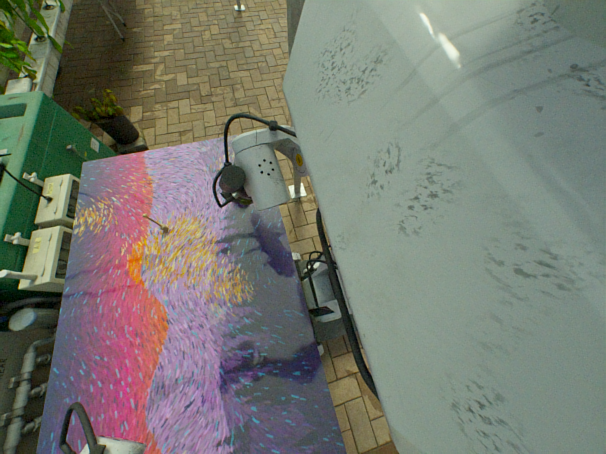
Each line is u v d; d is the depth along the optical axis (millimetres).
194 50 2301
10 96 913
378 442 1041
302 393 536
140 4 2638
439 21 52
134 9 2589
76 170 1005
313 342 583
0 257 665
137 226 706
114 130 1533
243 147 300
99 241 682
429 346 50
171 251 675
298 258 1240
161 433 499
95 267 648
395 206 58
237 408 521
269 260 672
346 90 74
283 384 543
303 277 714
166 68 2159
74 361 551
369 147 65
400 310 56
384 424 1069
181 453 486
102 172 788
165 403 521
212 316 602
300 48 100
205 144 857
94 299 612
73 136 1038
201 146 852
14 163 777
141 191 760
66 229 793
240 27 2506
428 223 51
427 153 51
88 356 556
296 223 1502
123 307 605
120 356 558
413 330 53
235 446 493
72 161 997
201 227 711
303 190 1609
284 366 558
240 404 524
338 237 77
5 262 674
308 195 1600
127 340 573
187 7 2645
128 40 2330
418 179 53
